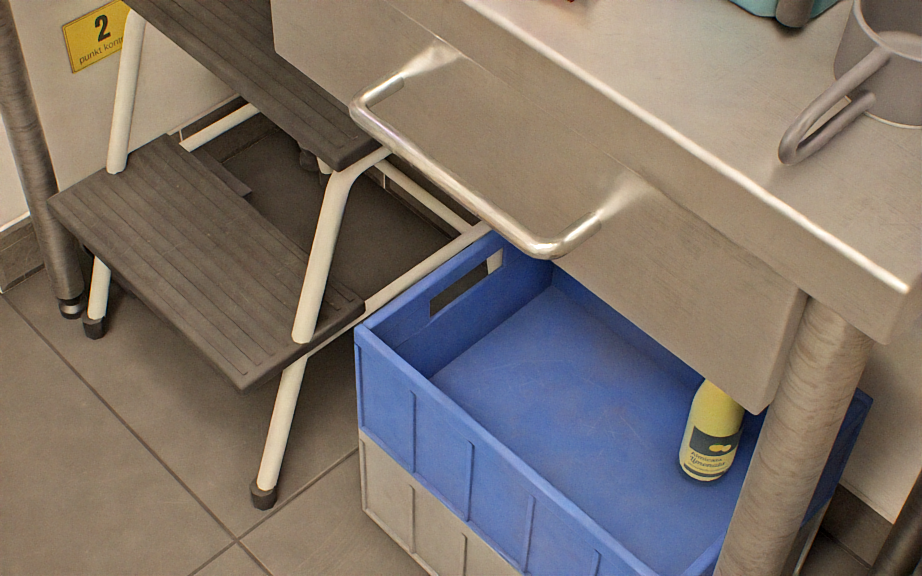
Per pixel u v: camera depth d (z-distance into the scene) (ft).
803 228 1.993
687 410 4.714
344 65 2.793
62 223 4.999
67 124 5.462
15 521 4.991
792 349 2.285
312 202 6.126
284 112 4.286
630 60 2.216
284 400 4.759
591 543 3.825
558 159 2.413
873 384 4.462
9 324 5.602
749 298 2.221
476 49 2.365
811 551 5.025
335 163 4.164
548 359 4.841
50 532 4.966
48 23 5.103
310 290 4.488
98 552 4.919
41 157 4.971
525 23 2.270
